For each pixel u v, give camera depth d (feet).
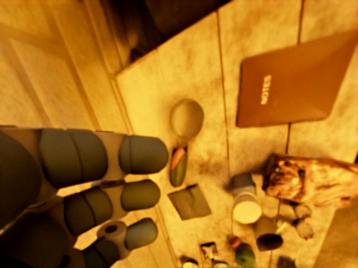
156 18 1.252
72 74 1.101
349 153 1.152
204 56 1.150
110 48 1.452
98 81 1.323
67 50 1.061
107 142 0.233
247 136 1.366
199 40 1.105
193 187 1.857
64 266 0.279
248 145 1.405
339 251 4.201
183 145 1.636
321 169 0.973
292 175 1.057
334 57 0.892
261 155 1.411
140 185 0.343
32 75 0.859
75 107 1.119
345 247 4.070
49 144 0.173
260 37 0.984
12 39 0.771
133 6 1.837
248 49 1.040
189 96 1.350
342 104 1.017
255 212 1.153
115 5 1.526
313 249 1.748
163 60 1.257
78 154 0.200
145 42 2.107
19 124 0.805
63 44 1.032
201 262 2.670
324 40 0.869
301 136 1.214
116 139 0.238
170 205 2.188
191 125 1.479
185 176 1.744
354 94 0.968
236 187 1.338
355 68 0.903
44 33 0.908
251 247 2.012
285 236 1.794
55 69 0.980
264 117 1.211
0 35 0.726
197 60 1.180
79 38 1.141
